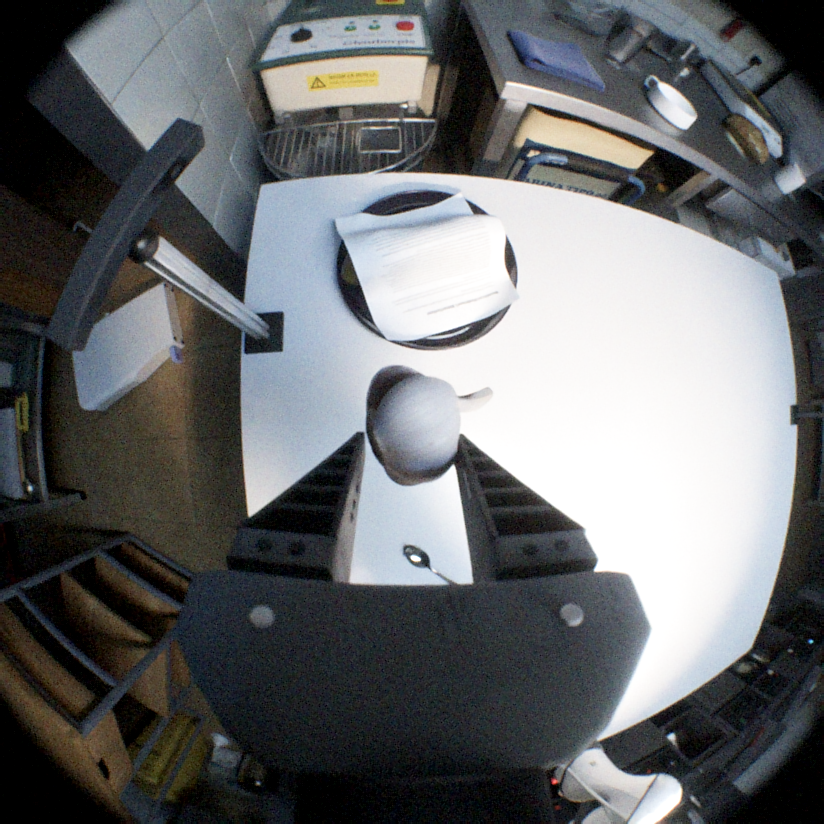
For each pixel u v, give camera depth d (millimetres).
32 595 965
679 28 317
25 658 235
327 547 89
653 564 541
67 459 1063
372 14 402
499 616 66
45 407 1047
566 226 534
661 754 604
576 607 65
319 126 665
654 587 541
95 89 128
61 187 1029
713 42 288
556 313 527
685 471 549
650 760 601
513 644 59
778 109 317
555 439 523
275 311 478
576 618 62
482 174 667
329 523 107
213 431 1151
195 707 1085
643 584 538
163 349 1055
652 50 403
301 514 105
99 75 117
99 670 408
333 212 498
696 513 553
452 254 456
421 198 500
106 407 1066
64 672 316
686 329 556
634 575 536
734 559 570
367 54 409
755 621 592
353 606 68
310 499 118
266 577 73
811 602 906
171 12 143
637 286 545
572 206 537
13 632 259
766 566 591
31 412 776
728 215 571
